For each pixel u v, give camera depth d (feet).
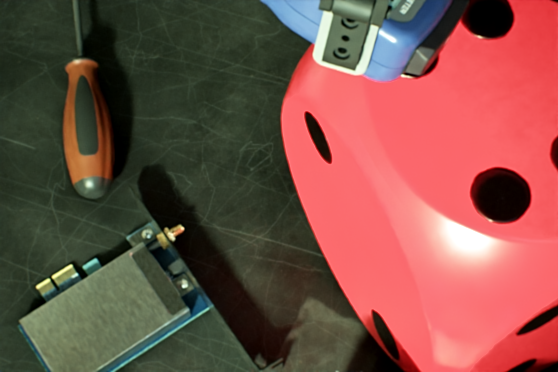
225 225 2.535
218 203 2.551
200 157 2.585
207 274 2.499
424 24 1.918
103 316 2.423
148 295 2.436
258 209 2.548
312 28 1.950
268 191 2.562
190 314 2.447
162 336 2.441
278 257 2.514
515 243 1.971
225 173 2.574
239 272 2.501
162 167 2.576
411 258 2.022
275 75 2.654
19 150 2.582
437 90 2.056
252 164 2.582
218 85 2.643
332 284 2.497
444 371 2.145
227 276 2.498
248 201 2.554
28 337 2.441
